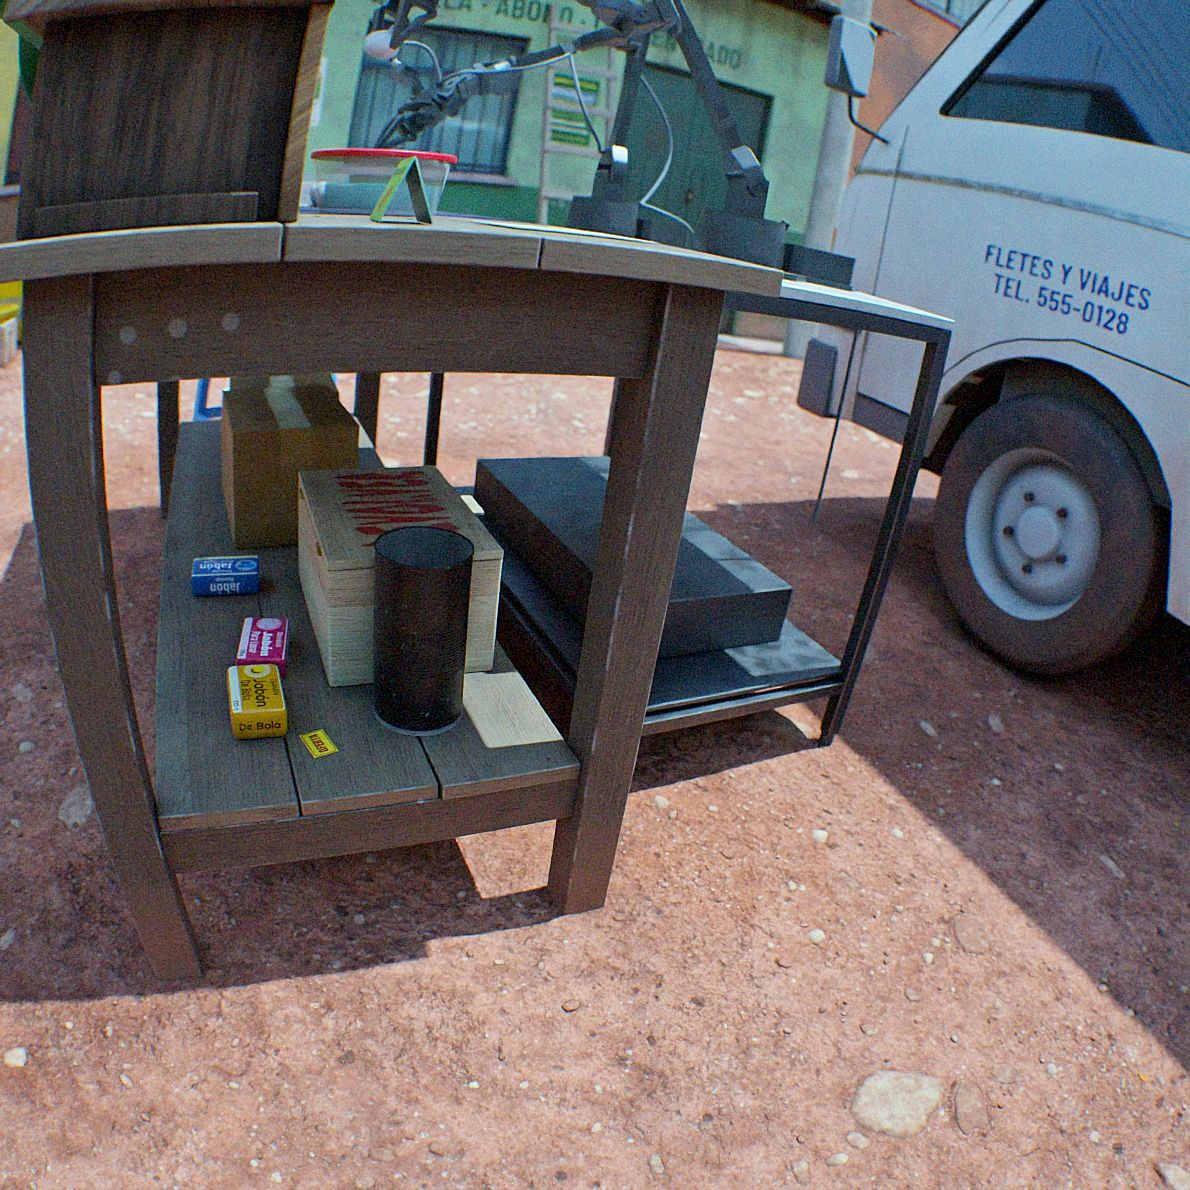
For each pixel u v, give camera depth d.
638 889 1.019
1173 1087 0.704
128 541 1.667
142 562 1.594
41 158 0.385
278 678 0.839
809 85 5.377
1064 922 1.007
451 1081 0.714
